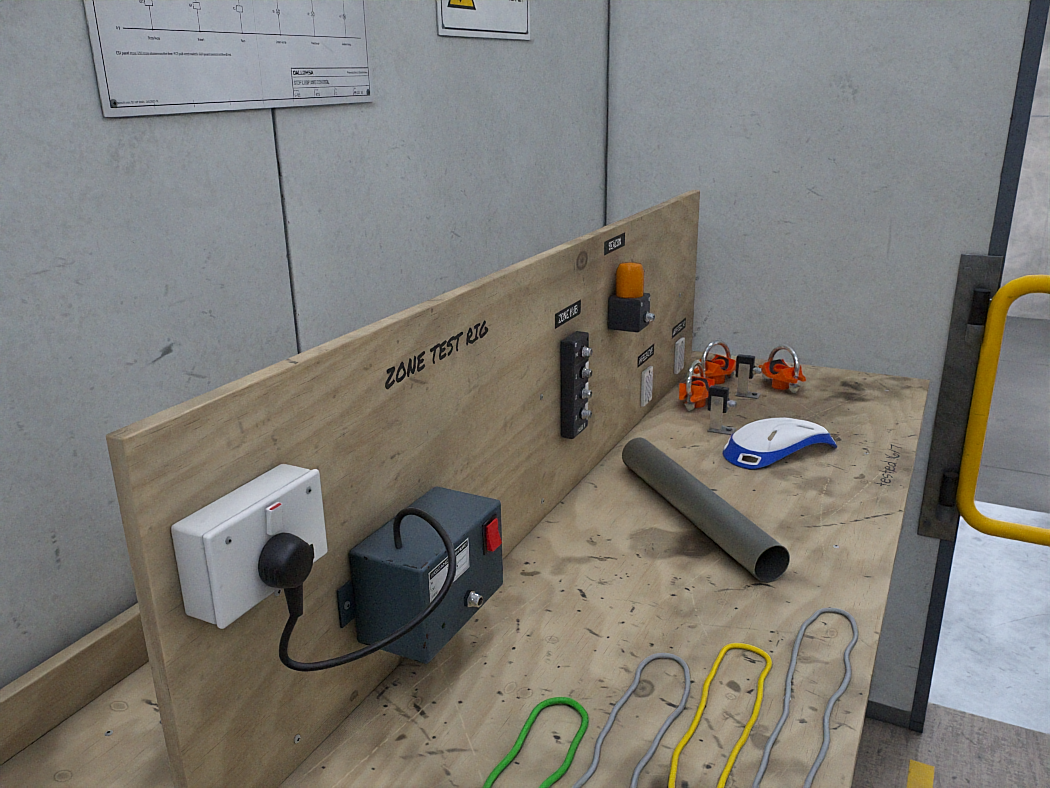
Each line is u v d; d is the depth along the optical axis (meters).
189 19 0.876
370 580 0.793
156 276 0.888
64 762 0.786
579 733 0.801
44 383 0.794
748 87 1.738
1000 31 1.525
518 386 1.069
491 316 0.981
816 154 1.721
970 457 1.726
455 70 1.331
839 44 1.643
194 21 0.882
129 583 0.913
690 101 1.797
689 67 1.777
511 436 1.071
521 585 1.046
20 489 0.788
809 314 1.825
